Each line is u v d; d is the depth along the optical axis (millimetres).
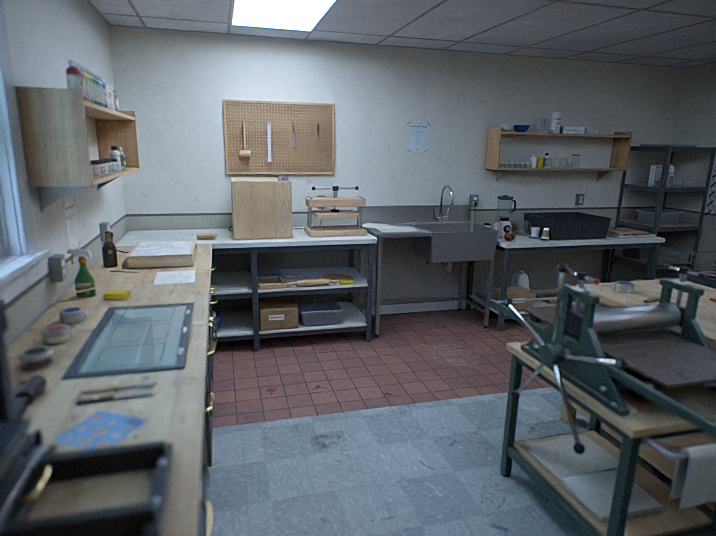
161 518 904
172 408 1332
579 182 5037
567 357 1836
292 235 3959
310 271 4356
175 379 1497
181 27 3713
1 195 1825
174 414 1303
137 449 1063
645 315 1954
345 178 4407
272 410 3022
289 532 2067
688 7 2964
